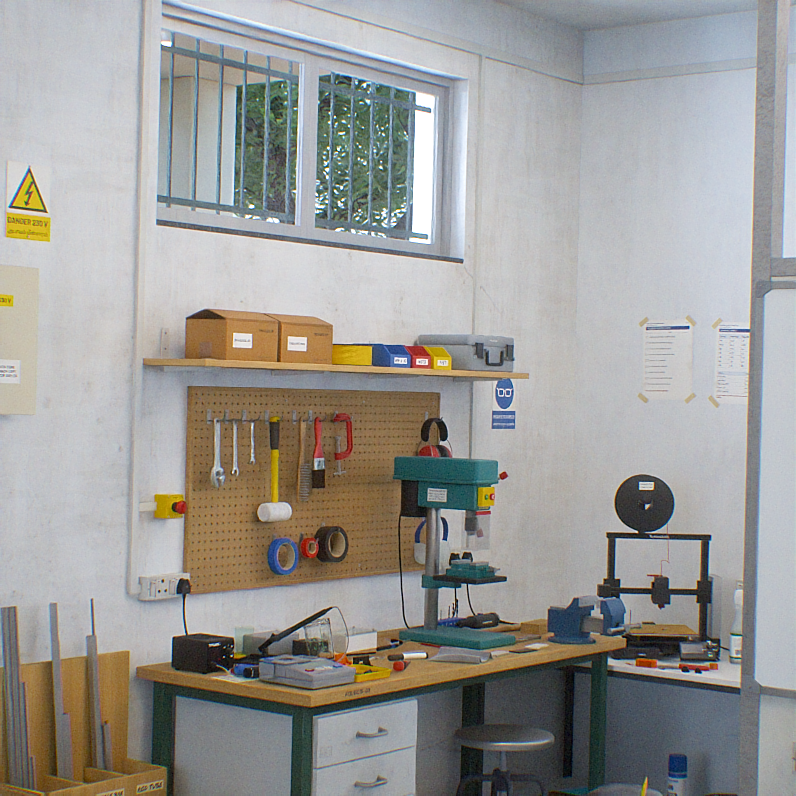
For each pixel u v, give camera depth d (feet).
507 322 21.171
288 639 17.493
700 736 21.228
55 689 15.448
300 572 18.211
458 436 20.432
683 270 21.461
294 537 18.126
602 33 22.212
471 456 20.567
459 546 20.494
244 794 15.866
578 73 22.215
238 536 17.463
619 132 22.040
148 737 16.618
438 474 18.533
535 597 21.778
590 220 22.279
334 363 17.708
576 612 18.725
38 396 15.478
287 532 18.039
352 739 15.739
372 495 19.121
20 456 15.333
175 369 16.549
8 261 15.184
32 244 15.389
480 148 20.577
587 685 22.206
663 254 21.633
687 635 19.979
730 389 21.048
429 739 20.113
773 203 12.452
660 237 21.662
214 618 17.290
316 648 16.789
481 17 20.616
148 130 16.389
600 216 22.190
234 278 17.411
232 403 17.364
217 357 16.324
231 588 17.381
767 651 12.367
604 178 22.163
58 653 15.489
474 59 20.523
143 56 16.332
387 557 19.351
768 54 12.466
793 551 12.259
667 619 21.525
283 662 15.563
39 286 15.460
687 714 21.339
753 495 12.429
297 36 18.246
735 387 21.009
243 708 15.889
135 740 16.487
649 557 21.690
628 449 21.894
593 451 22.202
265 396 17.732
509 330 21.208
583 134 22.361
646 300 21.769
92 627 15.901
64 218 15.669
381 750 16.072
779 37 12.471
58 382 15.655
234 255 17.404
